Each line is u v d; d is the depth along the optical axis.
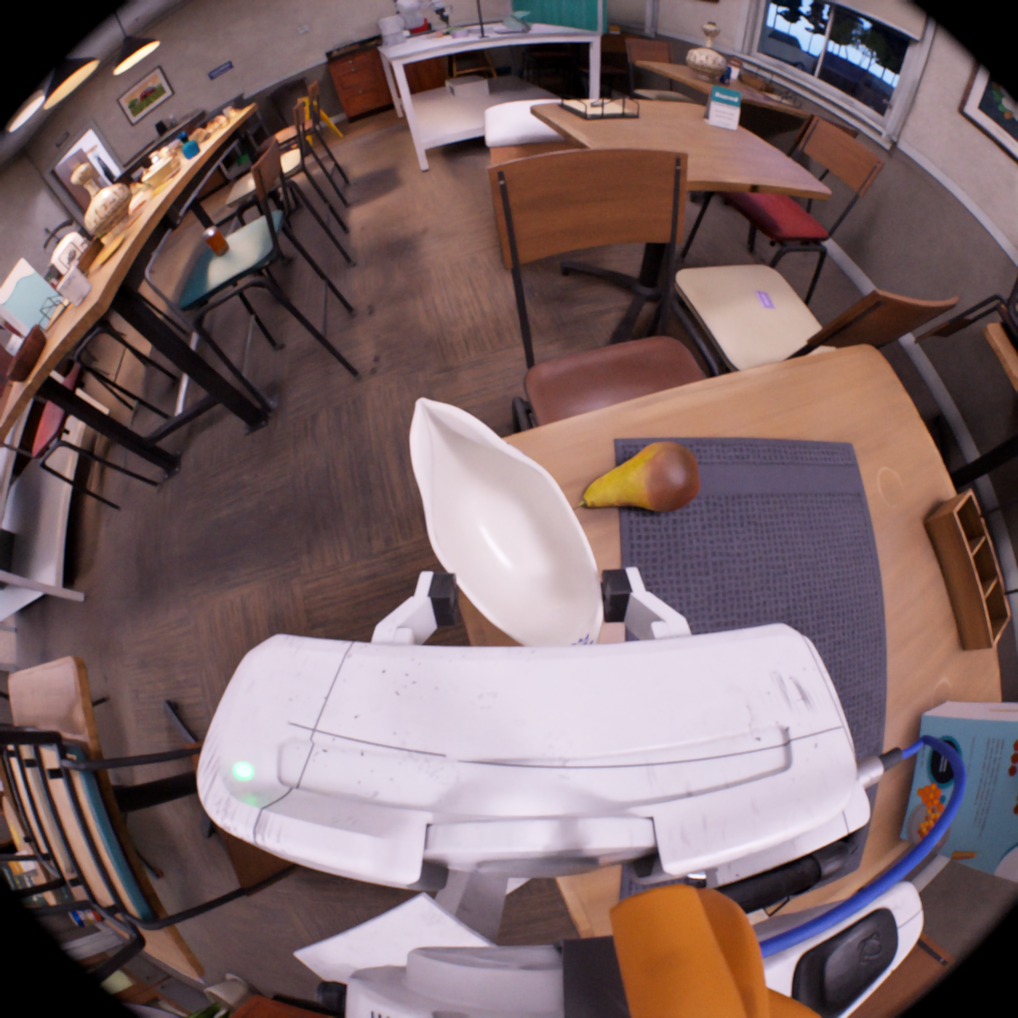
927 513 0.358
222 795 0.060
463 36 1.221
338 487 1.266
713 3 0.792
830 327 0.476
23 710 0.331
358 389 1.389
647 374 0.765
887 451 0.392
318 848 0.054
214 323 1.678
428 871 0.076
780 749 0.080
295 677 0.103
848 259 1.411
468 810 0.075
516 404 0.826
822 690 0.090
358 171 2.113
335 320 1.532
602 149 0.475
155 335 0.795
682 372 0.768
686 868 0.058
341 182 2.076
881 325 0.431
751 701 0.093
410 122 1.585
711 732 0.087
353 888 0.820
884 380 0.427
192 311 1.774
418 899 0.310
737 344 0.790
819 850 0.058
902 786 0.249
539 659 0.112
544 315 1.430
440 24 1.984
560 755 0.086
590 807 0.075
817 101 0.885
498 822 0.062
